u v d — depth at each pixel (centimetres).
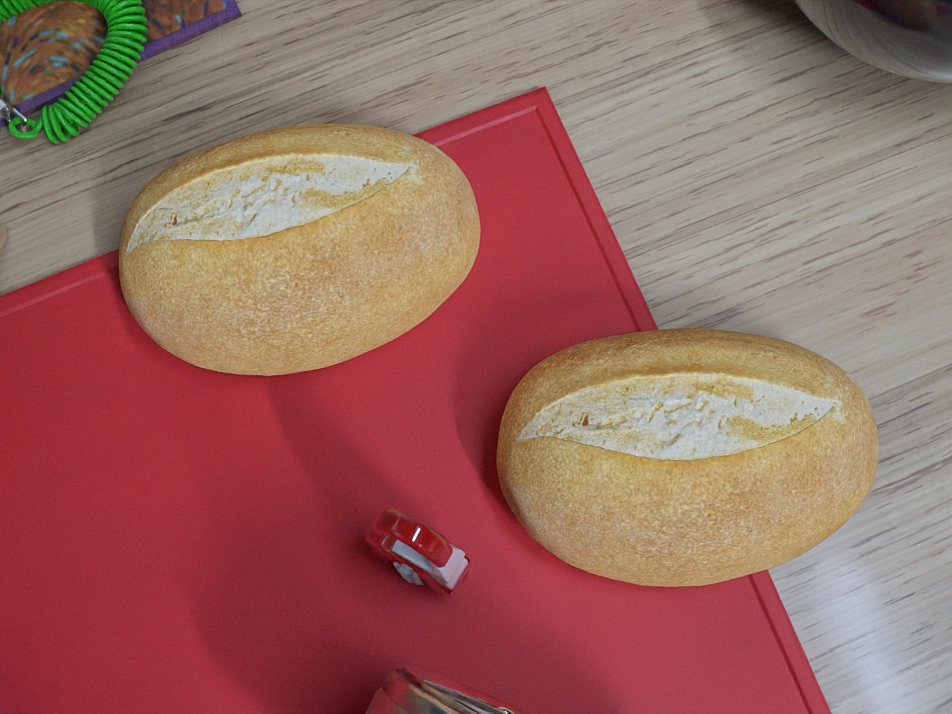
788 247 43.2
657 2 45.6
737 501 36.2
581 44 45.2
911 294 42.7
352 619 40.0
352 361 42.2
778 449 36.2
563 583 40.2
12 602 40.3
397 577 40.4
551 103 44.4
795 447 36.3
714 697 39.3
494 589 40.2
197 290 38.4
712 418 36.4
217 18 45.4
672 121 44.4
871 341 42.3
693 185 43.8
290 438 41.5
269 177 38.5
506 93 44.8
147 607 40.2
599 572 38.5
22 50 45.2
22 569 40.6
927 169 43.9
